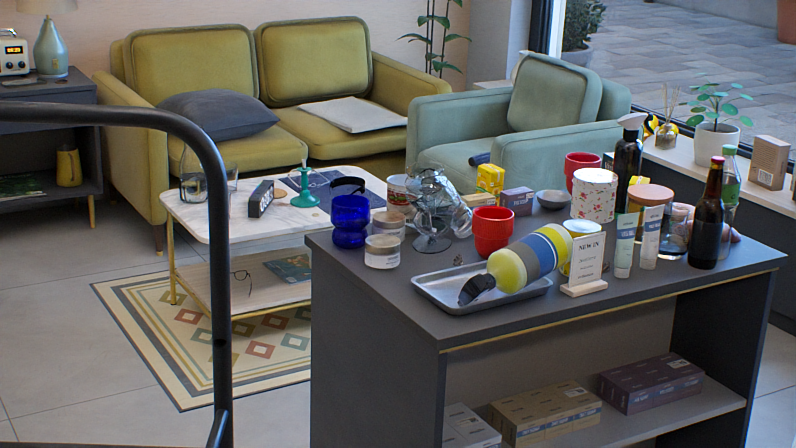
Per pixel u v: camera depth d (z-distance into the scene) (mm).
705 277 2160
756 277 2324
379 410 2120
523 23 5137
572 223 2125
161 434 2967
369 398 2152
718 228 2149
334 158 4311
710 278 2169
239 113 4110
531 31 5156
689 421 2323
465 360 2265
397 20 5178
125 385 3210
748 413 2420
